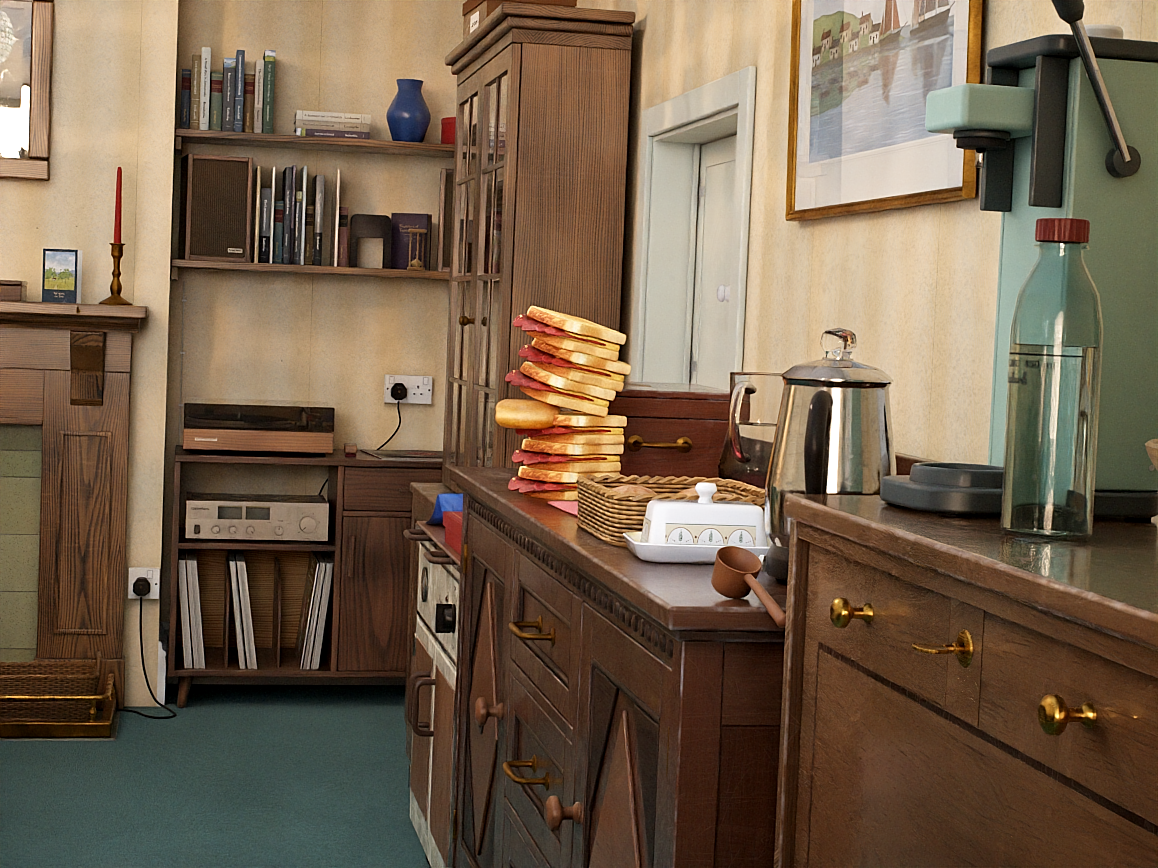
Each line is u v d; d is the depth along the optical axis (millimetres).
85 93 5526
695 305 4170
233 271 5989
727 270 3941
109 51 5531
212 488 6018
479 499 3042
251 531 5665
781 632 1831
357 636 5709
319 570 5712
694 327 4173
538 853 2536
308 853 4218
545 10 4211
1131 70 1624
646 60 4257
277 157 5992
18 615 5565
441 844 3595
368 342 6081
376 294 6076
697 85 3817
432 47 6061
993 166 1709
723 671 1838
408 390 6081
